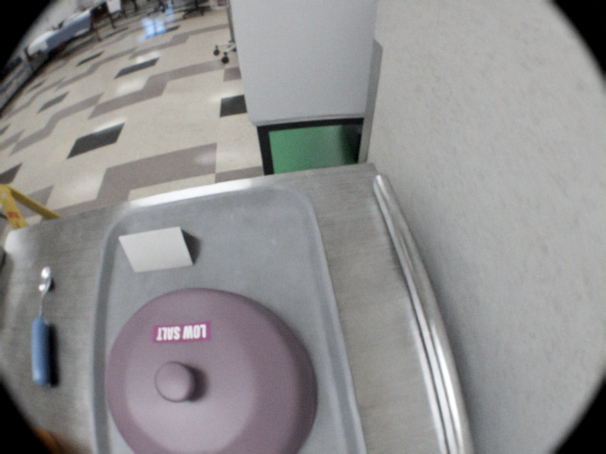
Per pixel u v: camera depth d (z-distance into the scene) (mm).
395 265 376
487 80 247
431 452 240
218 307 287
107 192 1772
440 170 398
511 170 248
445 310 430
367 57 662
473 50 252
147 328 266
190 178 1794
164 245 355
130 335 265
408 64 413
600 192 137
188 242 399
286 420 228
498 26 197
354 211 425
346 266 378
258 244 395
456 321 395
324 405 281
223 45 2777
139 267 368
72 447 222
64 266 381
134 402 221
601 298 138
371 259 382
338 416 272
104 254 370
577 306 167
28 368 276
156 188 1762
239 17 540
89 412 242
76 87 3011
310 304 347
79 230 421
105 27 5349
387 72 500
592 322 146
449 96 330
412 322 332
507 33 190
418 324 330
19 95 3669
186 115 2204
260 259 382
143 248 353
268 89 716
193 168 1843
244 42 596
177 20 4193
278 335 278
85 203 1728
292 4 529
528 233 234
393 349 316
